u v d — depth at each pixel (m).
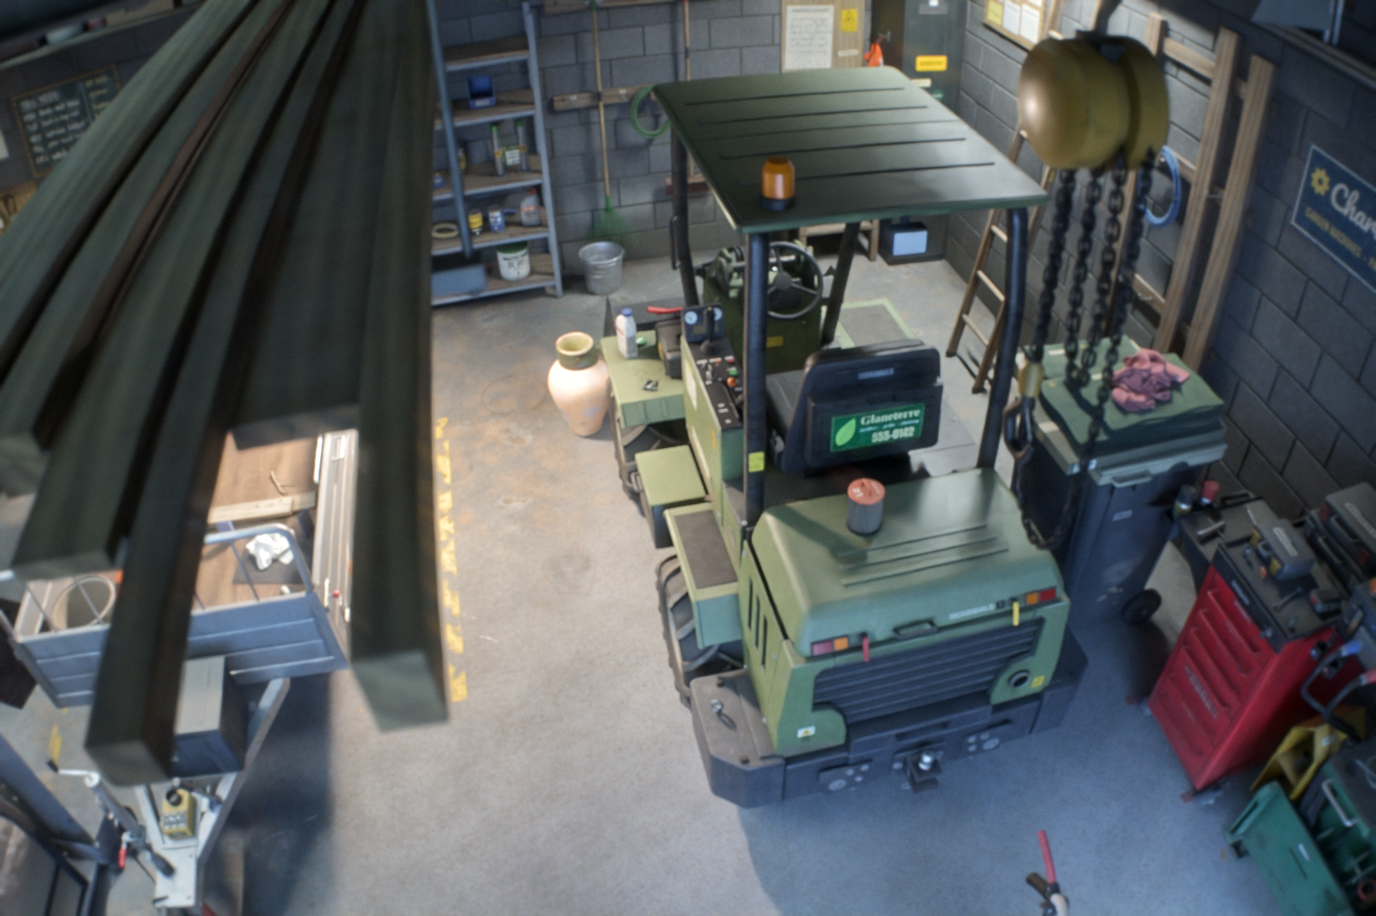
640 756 3.641
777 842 3.346
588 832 3.393
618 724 3.755
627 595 4.263
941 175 2.747
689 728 3.734
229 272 0.919
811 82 3.383
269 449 4.216
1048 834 3.294
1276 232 3.268
